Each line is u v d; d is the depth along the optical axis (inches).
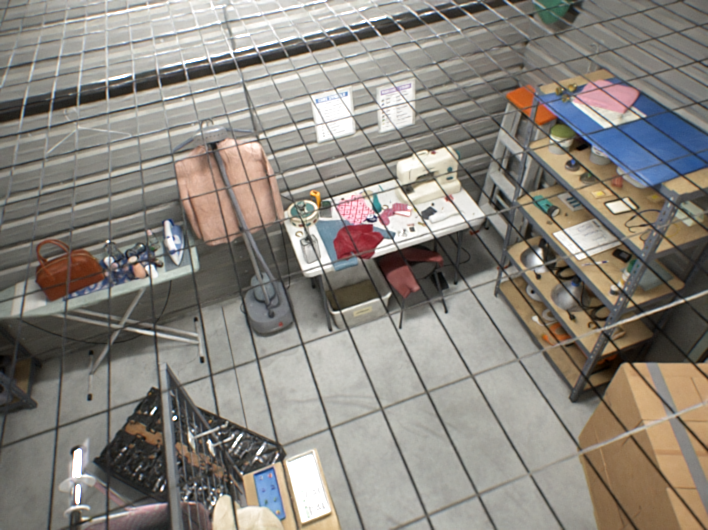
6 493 115.16
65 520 109.99
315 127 116.79
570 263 102.27
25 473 117.95
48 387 133.41
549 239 106.96
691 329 98.66
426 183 128.34
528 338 131.64
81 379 134.25
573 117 87.79
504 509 104.20
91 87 39.37
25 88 91.60
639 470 80.70
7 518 111.38
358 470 111.92
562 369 119.63
